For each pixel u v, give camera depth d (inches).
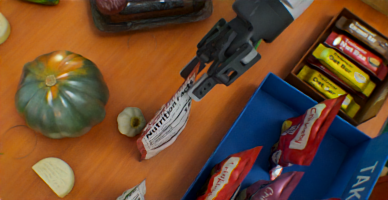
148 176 24.43
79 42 27.00
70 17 27.57
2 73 25.67
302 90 26.82
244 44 18.78
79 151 24.50
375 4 30.25
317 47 27.30
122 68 26.69
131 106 25.84
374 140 23.20
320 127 20.26
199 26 28.43
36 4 27.64
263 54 28.21
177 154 25.09
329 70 27.26
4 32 25.92
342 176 24.28
